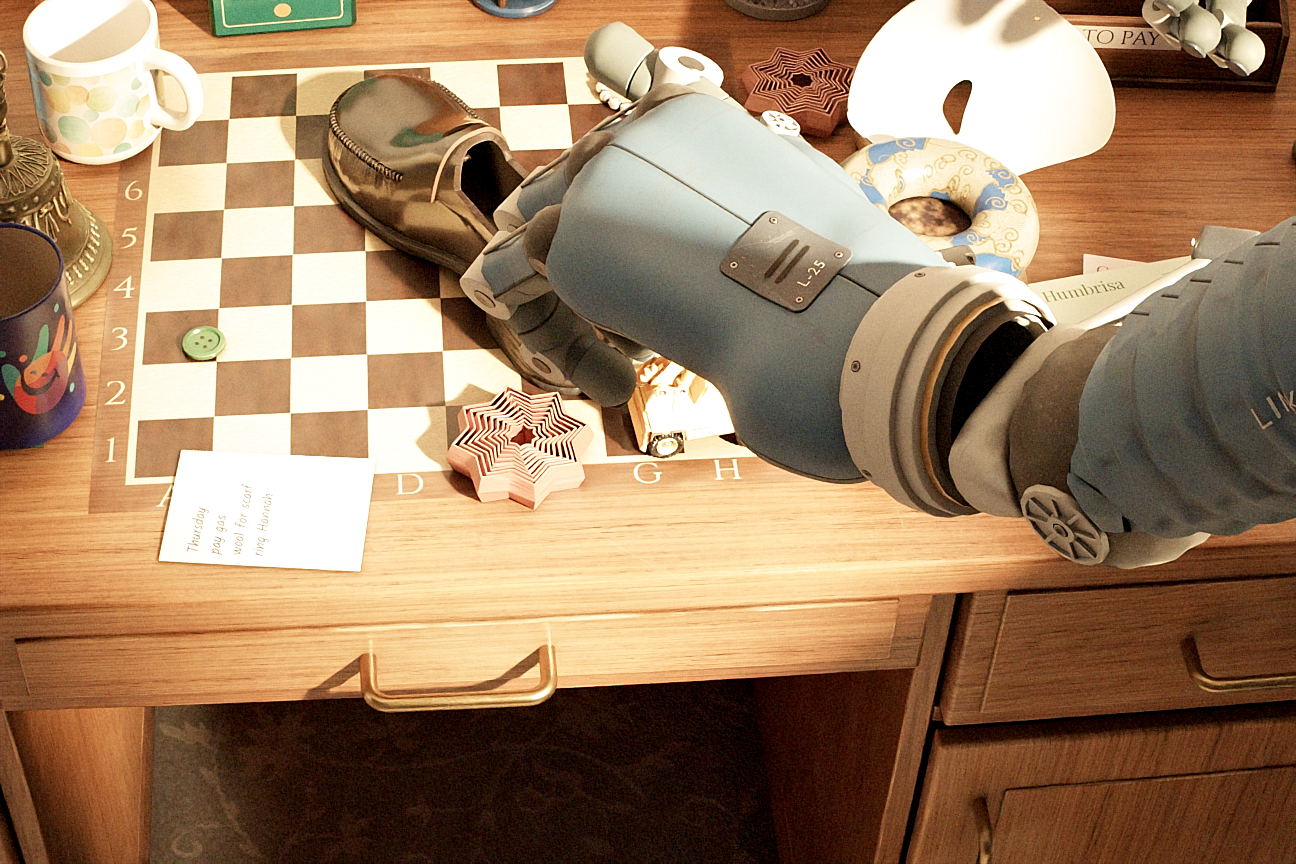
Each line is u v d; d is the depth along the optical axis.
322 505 1.299
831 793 1.739
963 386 0.868
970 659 1.386
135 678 1.321
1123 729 1.464
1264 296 0.654
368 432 1.339
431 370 1.374
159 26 1.585
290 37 1.580
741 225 0.887
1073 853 1.554
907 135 1.449
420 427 1.343
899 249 0.876
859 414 0.835
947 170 1.372
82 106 1.437
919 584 1.302
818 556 1.291
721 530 1.301
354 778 2.070
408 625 1.310
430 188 1.388
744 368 0.862
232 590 1.259
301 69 1.556
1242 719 1.472
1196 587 1.354
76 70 1.416
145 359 1.371
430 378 1.369
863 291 0.862
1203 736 1.473
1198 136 1.549
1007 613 1.353
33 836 1.463
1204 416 0.687
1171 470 0.710
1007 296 0.834
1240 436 0.673
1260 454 0.673
